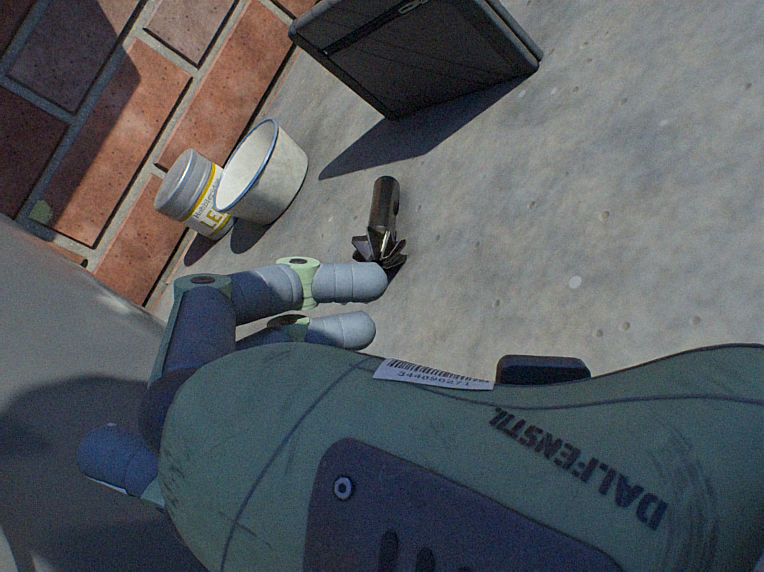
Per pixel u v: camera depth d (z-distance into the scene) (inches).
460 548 2.64
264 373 3.61
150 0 23.46
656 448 2.43
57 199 23.16
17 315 8.65
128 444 6.40
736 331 6.96
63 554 7.92
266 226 19.65
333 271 7.60
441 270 11.63
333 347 3.77
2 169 22.01
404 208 13.69
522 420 2.84
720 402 2.42
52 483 8.00
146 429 4.12
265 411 3.44
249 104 26.13
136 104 23.87
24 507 7.65
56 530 7.90
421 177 13.74
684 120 8.88
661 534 2.30
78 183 23.41
